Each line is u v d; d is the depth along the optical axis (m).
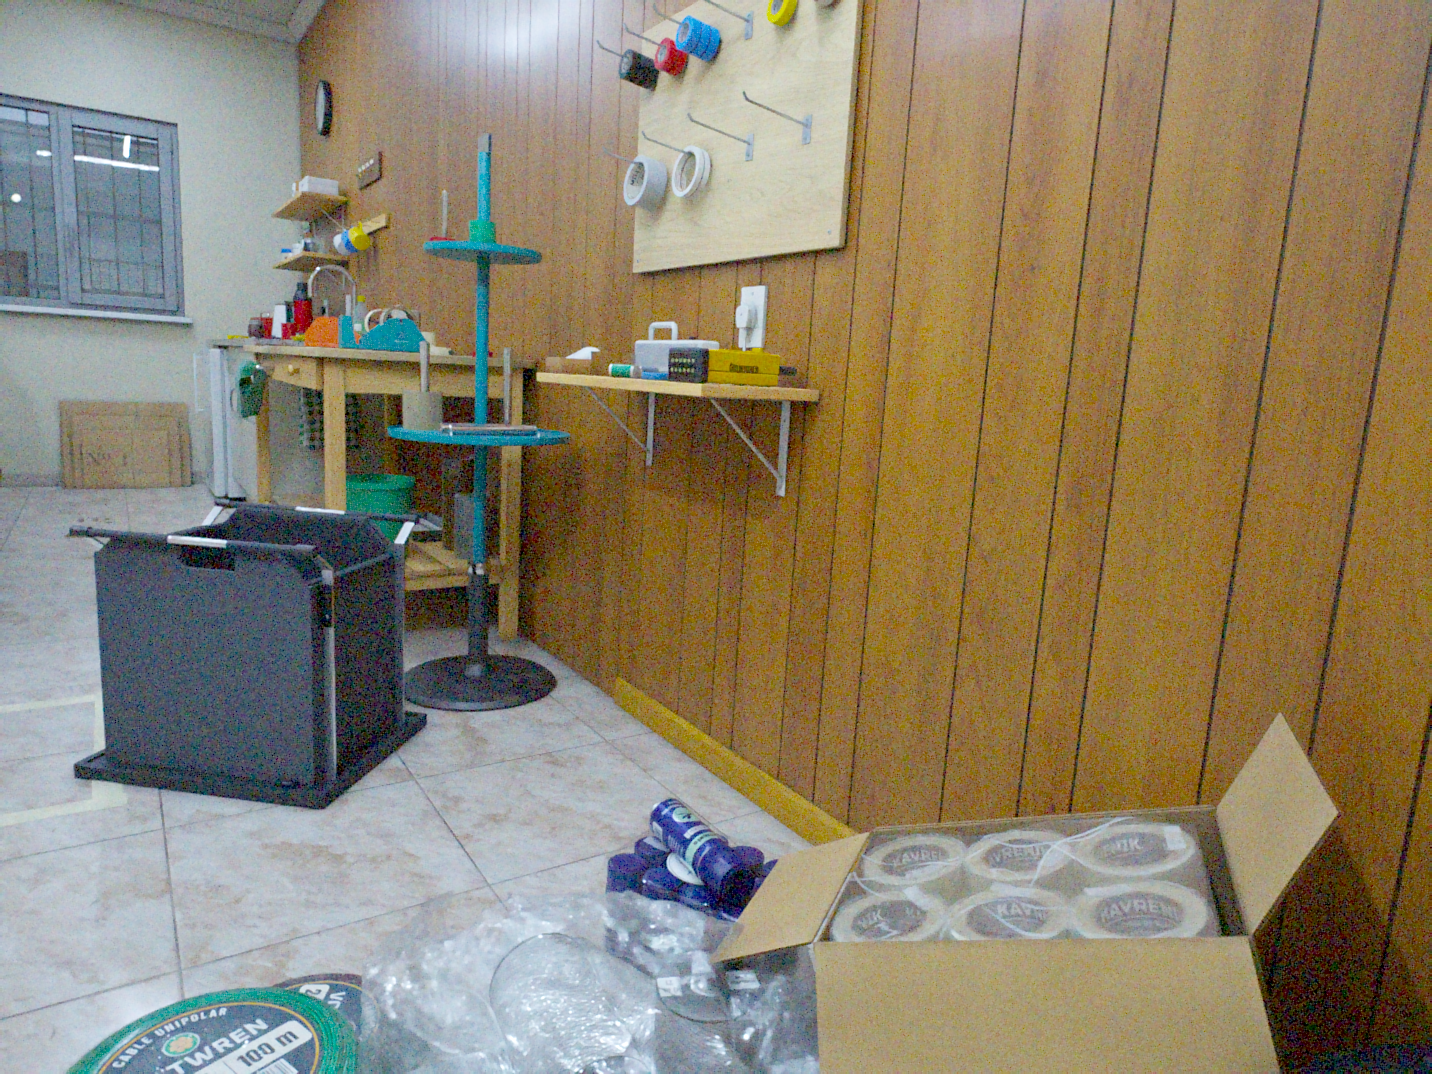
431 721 2.101
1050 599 1.209
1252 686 0.997
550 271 2.517
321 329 2.643
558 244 2.465
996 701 1.292
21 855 1.464
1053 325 1.187
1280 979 0.986
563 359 1.919
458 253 2.138
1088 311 1.144
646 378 1.657
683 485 1.978
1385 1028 0.905
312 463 3.802
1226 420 1.008
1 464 4.997
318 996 1.091
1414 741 0.874
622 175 2.147
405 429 2.237
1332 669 0.931
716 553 1.881
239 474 4.586
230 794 1.685
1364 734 0.909
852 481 1.524
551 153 2.477
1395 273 0.873
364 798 1.717
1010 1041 0.772
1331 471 0.923
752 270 1.733
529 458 2.704
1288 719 0.968
